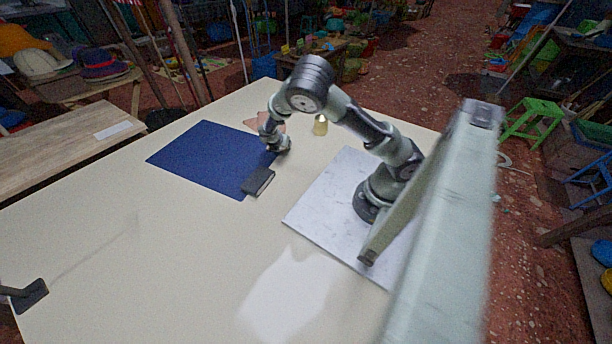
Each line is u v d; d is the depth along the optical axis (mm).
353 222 610
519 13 5486
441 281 80
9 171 718
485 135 148
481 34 5484
